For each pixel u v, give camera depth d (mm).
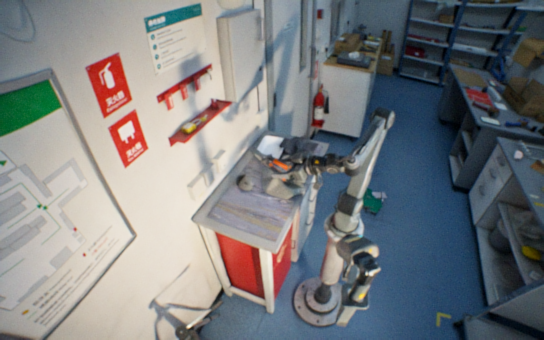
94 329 768
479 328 1392
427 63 4899
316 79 2823
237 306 1753
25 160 489
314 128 3313
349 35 3260
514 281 1622
